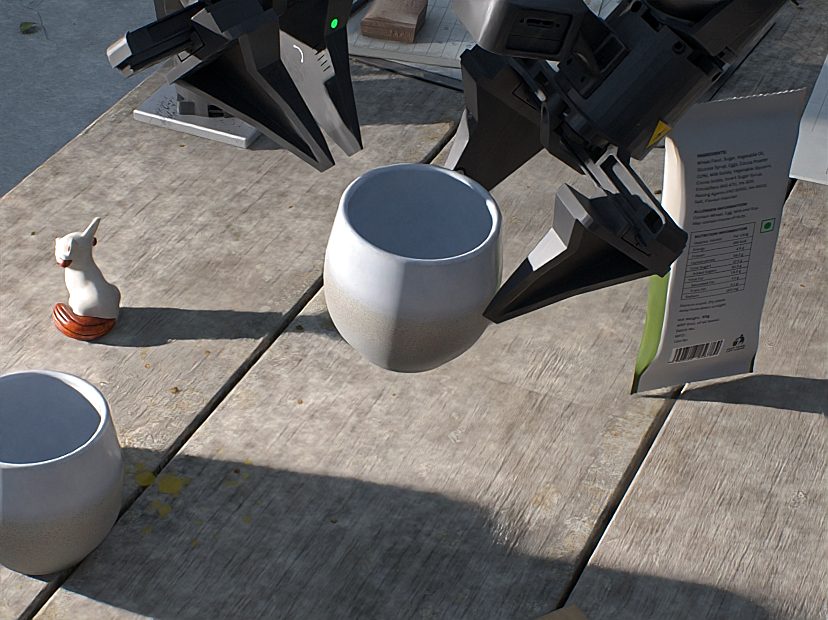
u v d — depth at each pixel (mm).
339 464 1005
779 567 951
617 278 858
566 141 882
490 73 907
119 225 1187
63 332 1084
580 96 852
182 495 980
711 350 1043
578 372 1078
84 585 924
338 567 940
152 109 1289
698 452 1023
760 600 931
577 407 1052
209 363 1073
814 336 1114
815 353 1100
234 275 1146
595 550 958
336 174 1245
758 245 1004
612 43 846
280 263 1158
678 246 824
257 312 1115
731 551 960
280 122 889
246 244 1174
